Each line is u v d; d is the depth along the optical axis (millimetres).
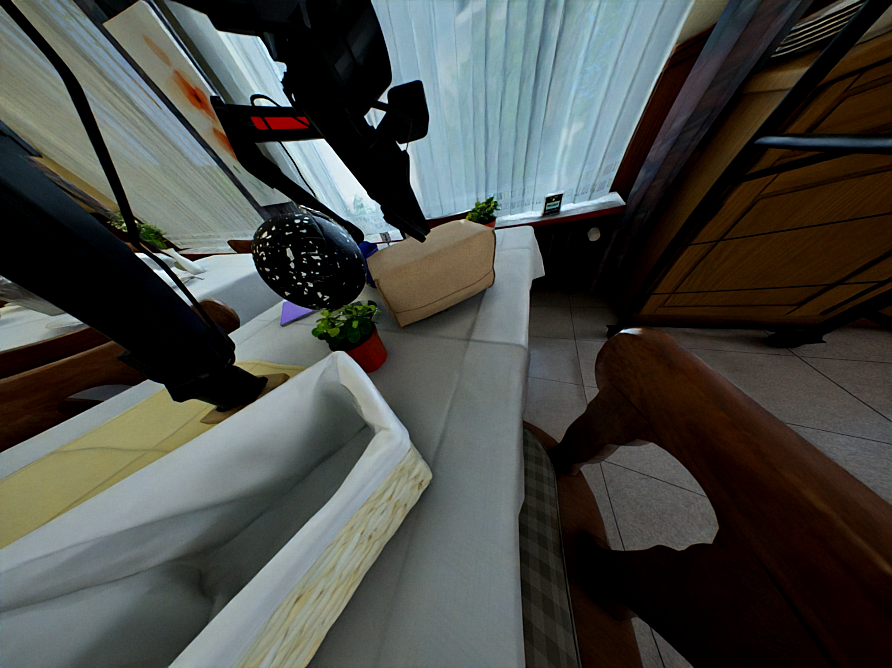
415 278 357
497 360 351
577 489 435
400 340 448
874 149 472
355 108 256
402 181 256
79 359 596
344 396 256
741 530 199
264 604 119
